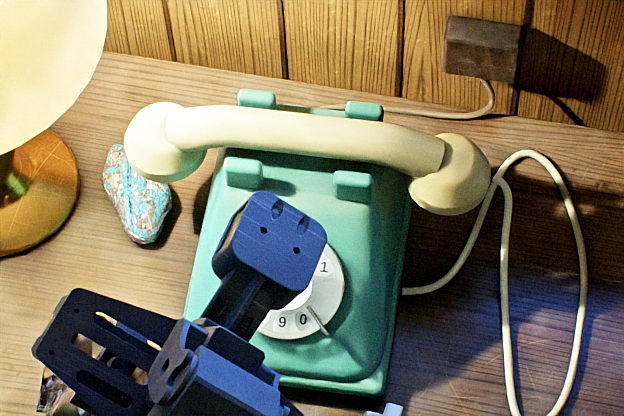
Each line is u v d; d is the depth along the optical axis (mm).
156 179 1228
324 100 1365
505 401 1231
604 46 1290
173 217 1315
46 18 1055
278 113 1192
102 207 1322
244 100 1217
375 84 1404
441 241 1298
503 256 1252
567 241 1295
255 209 842
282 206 852
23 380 1250
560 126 1347
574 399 1230
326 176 1210
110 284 1288
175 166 1218
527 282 1279
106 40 1431
